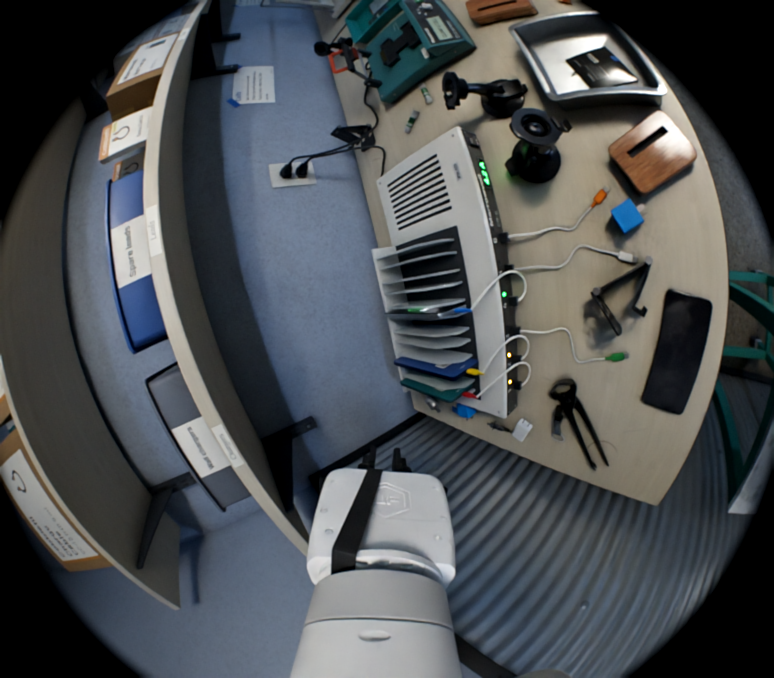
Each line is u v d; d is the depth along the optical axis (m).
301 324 0.535
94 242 0.216
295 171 0.443
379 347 0.665
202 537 0.412
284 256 0.487
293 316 0.522
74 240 0.172
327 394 0.597
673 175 0.070
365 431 0.679
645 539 0.161
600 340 0.252
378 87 0.299
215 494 0.238
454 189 0.303
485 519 0.377
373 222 0.569
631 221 0.145
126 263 0.152
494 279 0.319
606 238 0.197
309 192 0.486
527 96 0.165
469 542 0.338
